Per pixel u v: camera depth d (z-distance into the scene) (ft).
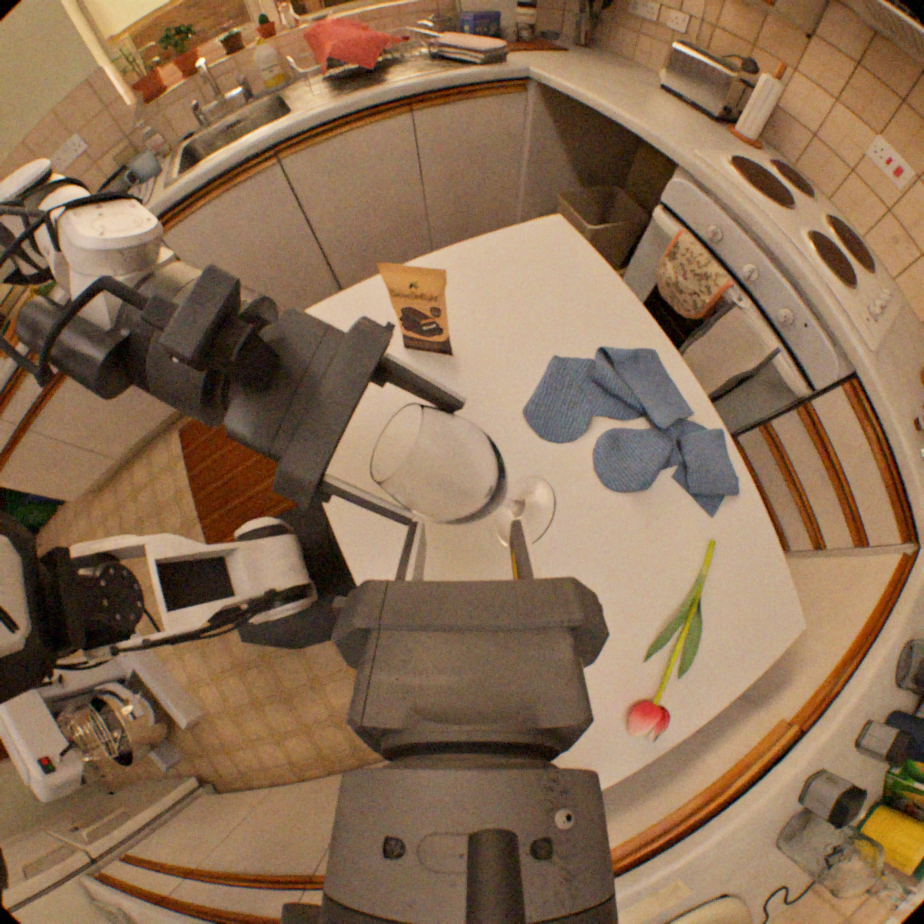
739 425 2.537
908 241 0.946
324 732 3.394
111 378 0.409
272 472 4.180
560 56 2.090
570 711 0.296
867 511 1.424
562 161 3.272
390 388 1.586
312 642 3.175
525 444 1.500
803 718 0.941
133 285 0.426
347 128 2.086
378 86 1.863
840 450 1.570
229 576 1.718
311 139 2.042
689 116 1.723
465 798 0.188
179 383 0.467
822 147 1.214
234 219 2.342
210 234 2.318
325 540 3.423
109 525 4.110
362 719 0.295
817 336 1.427
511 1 1.890
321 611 3.252
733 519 1.375
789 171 1.488
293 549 2.030
